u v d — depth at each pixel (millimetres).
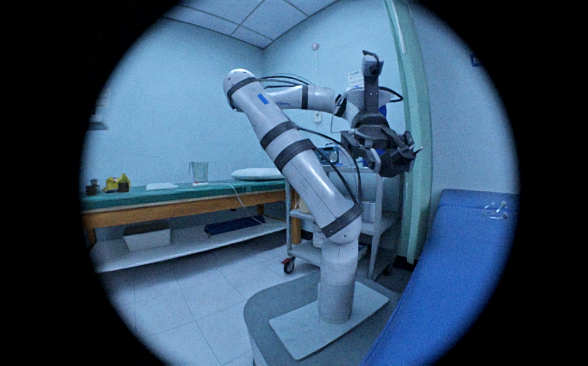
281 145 377
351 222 357
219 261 1315
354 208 368
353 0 1137
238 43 1843
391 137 277
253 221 1641
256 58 2062
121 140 1152
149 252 935
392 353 70
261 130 387
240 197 1264
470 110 762
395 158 219
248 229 1533
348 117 387
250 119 392
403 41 630
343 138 304
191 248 1079
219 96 1799
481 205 390
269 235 1945
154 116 1346
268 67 2051
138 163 1291
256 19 1503
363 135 300
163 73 1323
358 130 314
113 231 1133
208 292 918
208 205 1097
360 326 397
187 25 1356
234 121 1972
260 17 1478
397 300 479
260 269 1236
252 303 502
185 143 1604
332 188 370
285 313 464
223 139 1900
